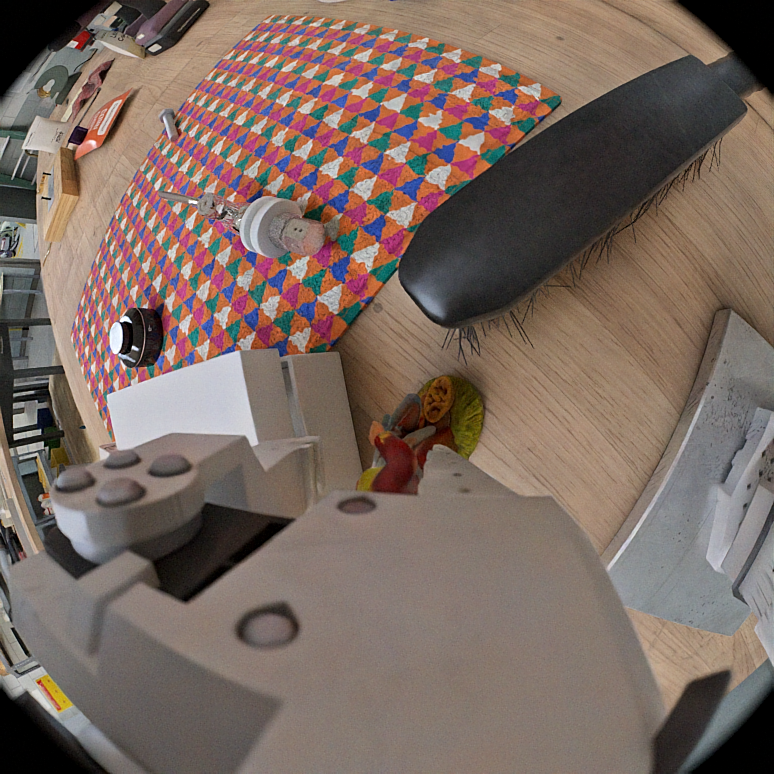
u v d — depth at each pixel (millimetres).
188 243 227
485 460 177
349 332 194
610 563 143
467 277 100
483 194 95
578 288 153
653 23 77
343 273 188
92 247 298
